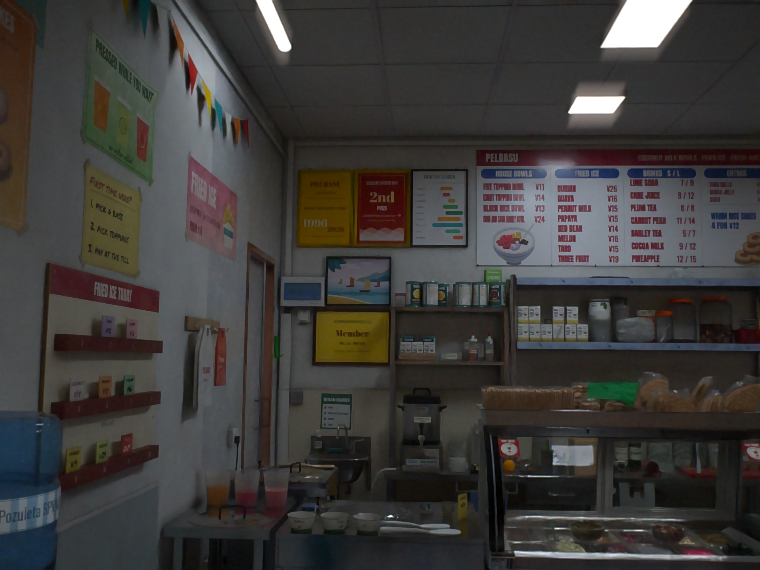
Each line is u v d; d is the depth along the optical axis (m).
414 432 4.512
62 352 1.992
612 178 4.959
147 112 2.616
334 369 4.952
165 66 2.796
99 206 2.237
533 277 4.933
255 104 4.270
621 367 4.838
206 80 3.318
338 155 5.100
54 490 1.393
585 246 4.924
